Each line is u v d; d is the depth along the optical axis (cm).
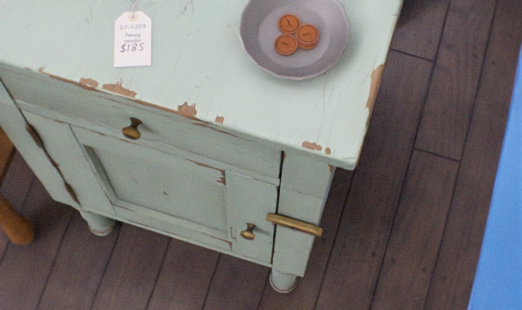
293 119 67.9
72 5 71.4
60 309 136.2
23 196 142.8
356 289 137.8
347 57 69.8
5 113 90.1
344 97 68.6
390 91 149.8
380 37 70.5
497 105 149.0
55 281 137.8
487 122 147.9
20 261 138.9
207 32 70.5
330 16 70.3
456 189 143.7
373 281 138.2
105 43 70.2
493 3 156.2
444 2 156.1
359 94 68.7
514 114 123.4
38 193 143.0
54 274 138.2
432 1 156.1
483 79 150.8
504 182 119.8
